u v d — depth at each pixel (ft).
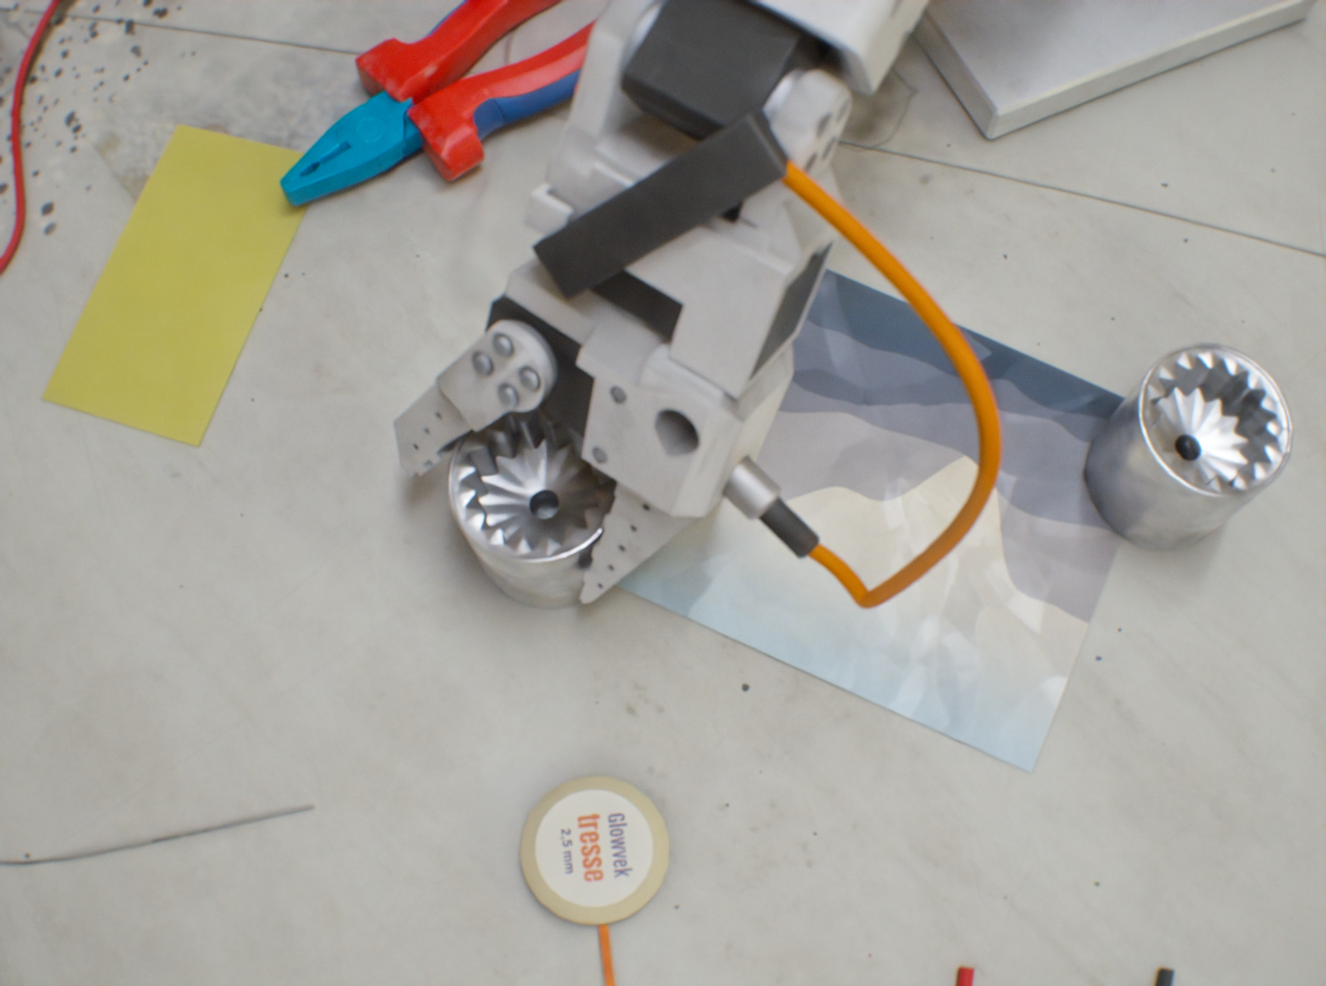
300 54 1.595
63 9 1.625
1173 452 1.332
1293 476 1.425
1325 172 1.555
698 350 1.005
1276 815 1.305
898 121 1.565
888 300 1.485
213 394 1.445
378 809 1.306
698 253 0.955
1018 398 1.448
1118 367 1.464
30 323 1.476
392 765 1.320
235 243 1.506
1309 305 1.494
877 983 1.255
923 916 1.276
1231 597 1.380
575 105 0.952
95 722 1.329
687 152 0.901
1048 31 1.543
